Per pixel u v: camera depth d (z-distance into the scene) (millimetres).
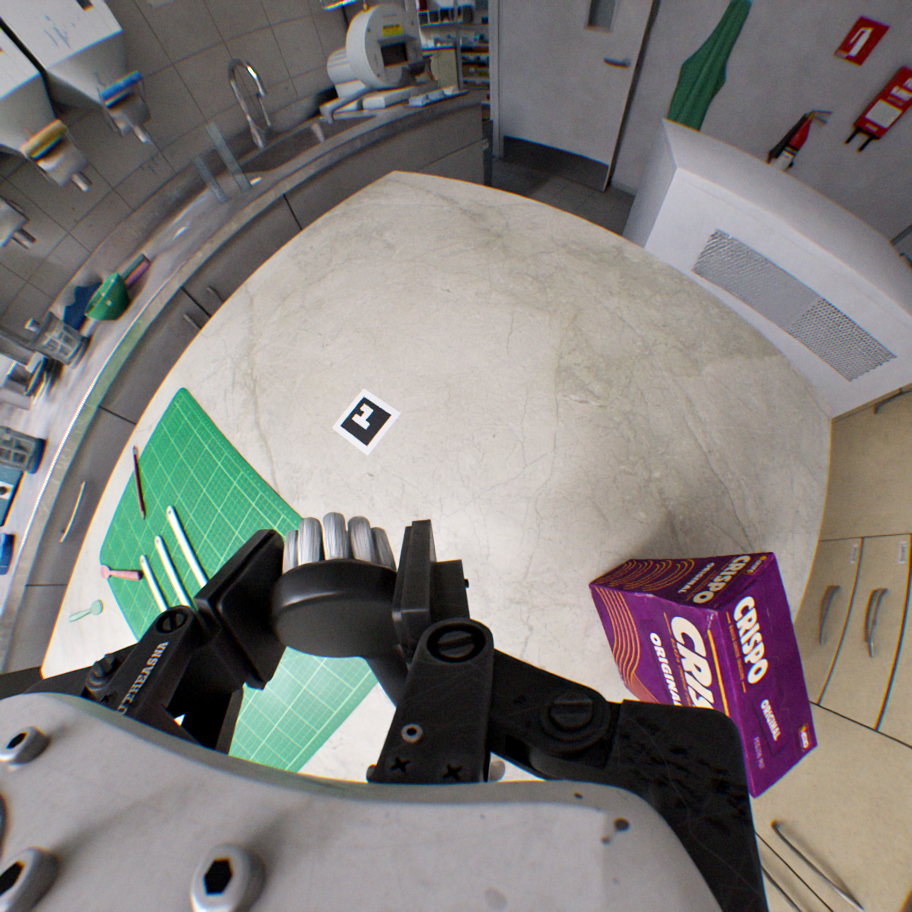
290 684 296
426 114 609
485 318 420
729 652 99
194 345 486
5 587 250
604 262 443
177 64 289
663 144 452
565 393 377
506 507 345
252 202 467
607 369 382
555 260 449
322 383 414
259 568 71
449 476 361
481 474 358
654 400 364
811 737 66
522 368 392
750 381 356
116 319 417
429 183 567
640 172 1458
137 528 379
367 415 392
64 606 344
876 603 290
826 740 231
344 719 280
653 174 546
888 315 244
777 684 84
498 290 435
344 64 530
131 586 347
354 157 600
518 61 1008
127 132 271
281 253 535
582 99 1080
